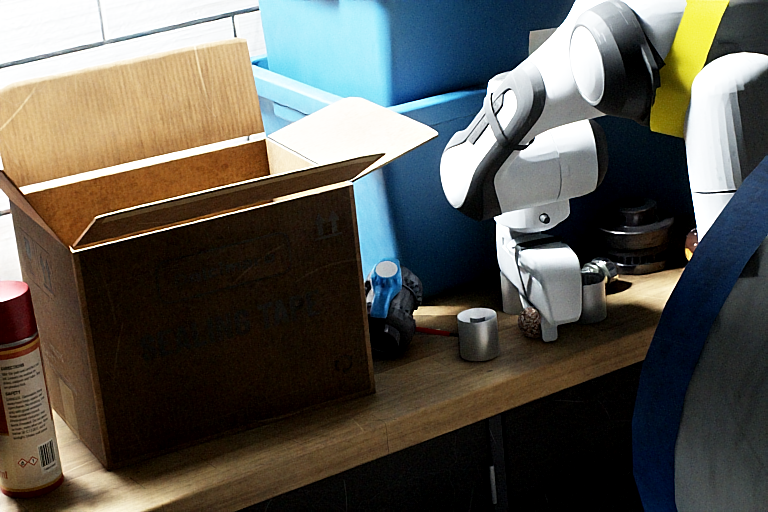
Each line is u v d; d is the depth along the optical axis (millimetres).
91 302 1936
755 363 877
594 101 1670
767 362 872
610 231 2380
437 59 2271
